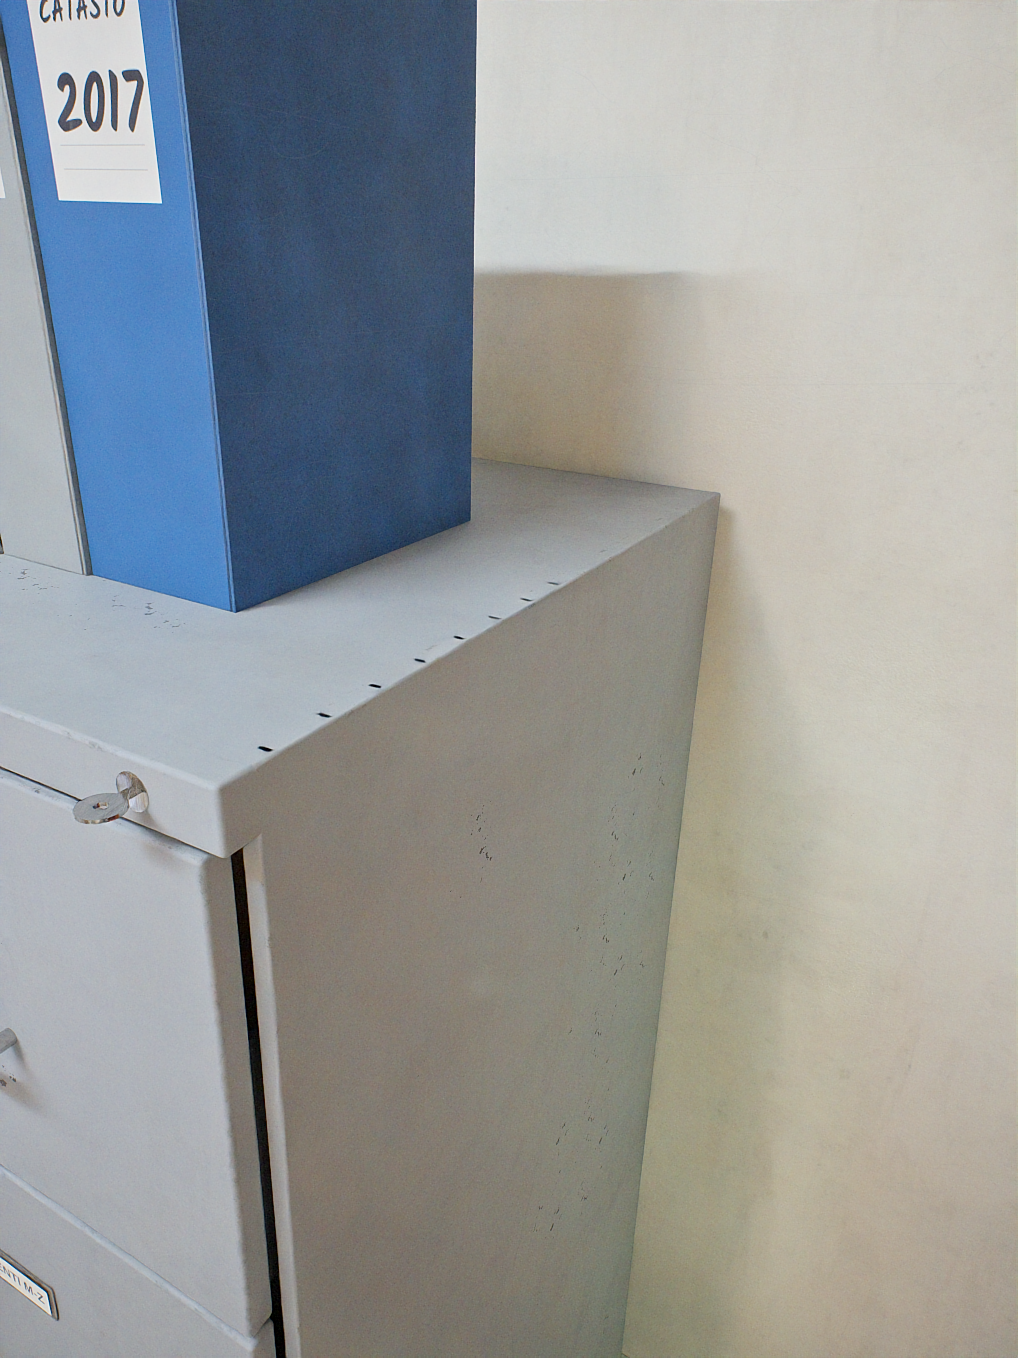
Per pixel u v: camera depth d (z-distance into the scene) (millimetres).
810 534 864
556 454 963
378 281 593
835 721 911
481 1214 739
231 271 492
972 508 792
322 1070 488
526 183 887
